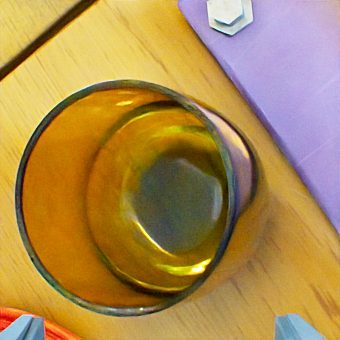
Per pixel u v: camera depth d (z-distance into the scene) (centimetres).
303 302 31.2
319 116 30.0
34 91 35.1
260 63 30.7
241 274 32.0
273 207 31.7
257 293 31.7
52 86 34.8
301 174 30.1
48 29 37.5
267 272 31.7
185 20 33.2
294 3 30.4
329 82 29.9
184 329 32.6
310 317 31.0
